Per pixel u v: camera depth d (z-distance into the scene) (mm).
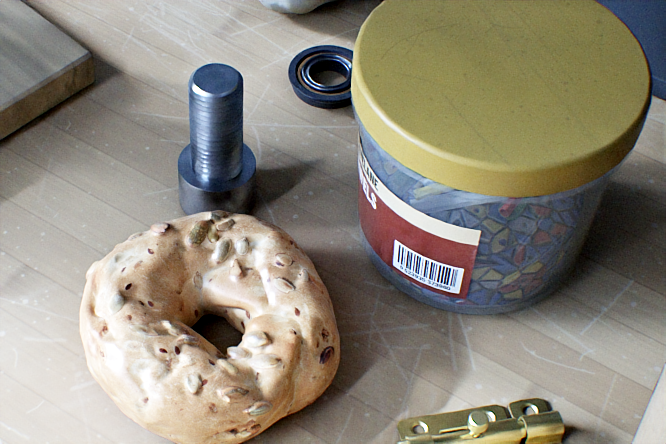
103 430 470
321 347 469
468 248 469
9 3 590
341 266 518
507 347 493
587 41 468
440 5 481
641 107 447
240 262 486
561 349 493
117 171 550
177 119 569
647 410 401
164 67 590
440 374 486
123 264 483
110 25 608
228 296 482
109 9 615
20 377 484
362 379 484
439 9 479
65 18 611
